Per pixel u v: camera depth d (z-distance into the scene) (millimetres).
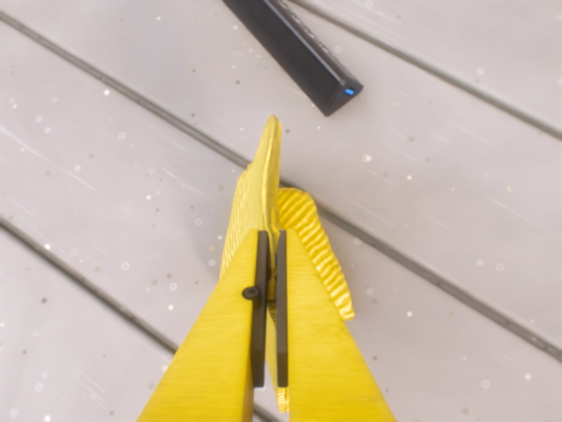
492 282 241
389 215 254
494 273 242
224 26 292
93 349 250
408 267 254
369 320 242
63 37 300
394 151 263
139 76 288
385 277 246
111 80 297
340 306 230
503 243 246
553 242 244
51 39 301
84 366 248
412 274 246
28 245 271
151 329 258
